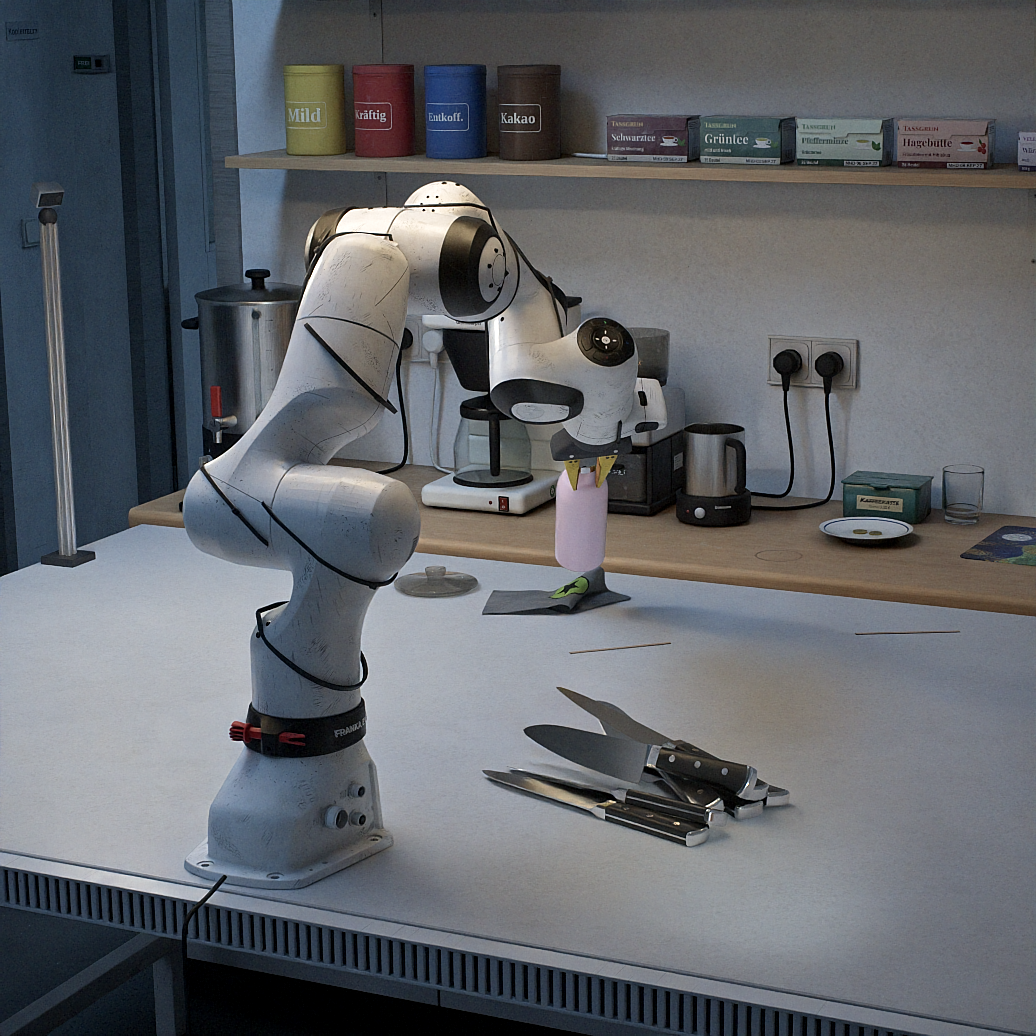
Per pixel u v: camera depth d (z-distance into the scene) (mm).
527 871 2289
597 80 3883
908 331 3749
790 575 3393
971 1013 1965
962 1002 1986
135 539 3668
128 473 7065
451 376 4120
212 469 2330
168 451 7121
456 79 3817
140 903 2268
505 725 2735
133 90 6764
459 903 2212
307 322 2333
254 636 2328
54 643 3099
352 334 2317
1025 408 3695
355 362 2312
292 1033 3978
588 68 3886
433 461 4135
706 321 3893
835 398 3826
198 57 7006
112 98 6800
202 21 7454
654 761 2475
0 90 6556
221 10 4145
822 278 3792
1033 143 3450
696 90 3814
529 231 3995
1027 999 1990
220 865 2289
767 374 3857
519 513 3768
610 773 2511
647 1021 2048
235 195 4215
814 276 3797
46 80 6743
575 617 3189
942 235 3692
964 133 3506
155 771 2592
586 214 3944
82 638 3120
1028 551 3500
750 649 3027
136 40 6756
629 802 2432
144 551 3590
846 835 2372
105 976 3705
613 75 3869
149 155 6866
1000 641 3048
